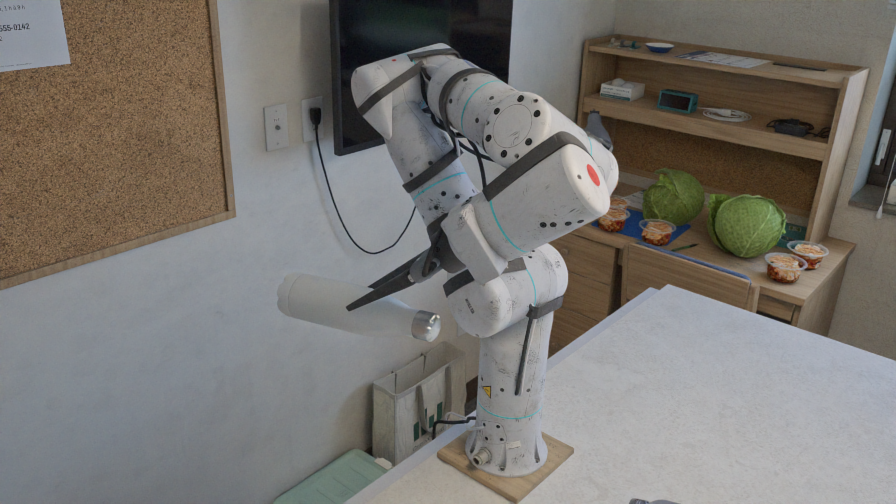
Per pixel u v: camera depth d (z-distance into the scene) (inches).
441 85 47.10
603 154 41.19
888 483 56.61
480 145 45.56
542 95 112.02
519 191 36.13
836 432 62.12
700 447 59.81
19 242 59.36
